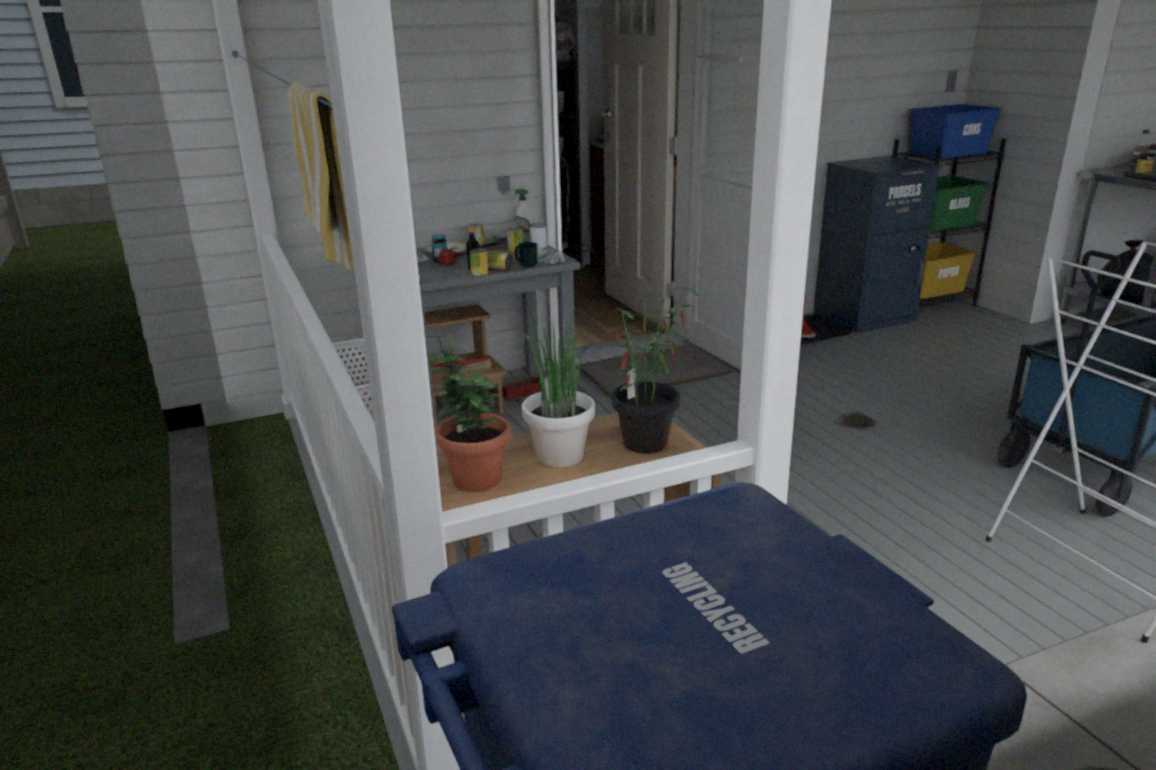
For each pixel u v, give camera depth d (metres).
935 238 5.667
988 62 5.163
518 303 4.614
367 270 1.407
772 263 1.739
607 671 1.111
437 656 1.746
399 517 1.596
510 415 4.211
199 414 4.150
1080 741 2.323
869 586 1.271
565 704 1.067
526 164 4.358
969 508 3.364
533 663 1.136
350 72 1.292
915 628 1.182
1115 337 3.704
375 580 2.397
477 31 4.037
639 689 1.081
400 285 1.438
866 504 3.411
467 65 4.071
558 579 1.290
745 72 4.676
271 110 3.802
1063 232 5.055
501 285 3.912
